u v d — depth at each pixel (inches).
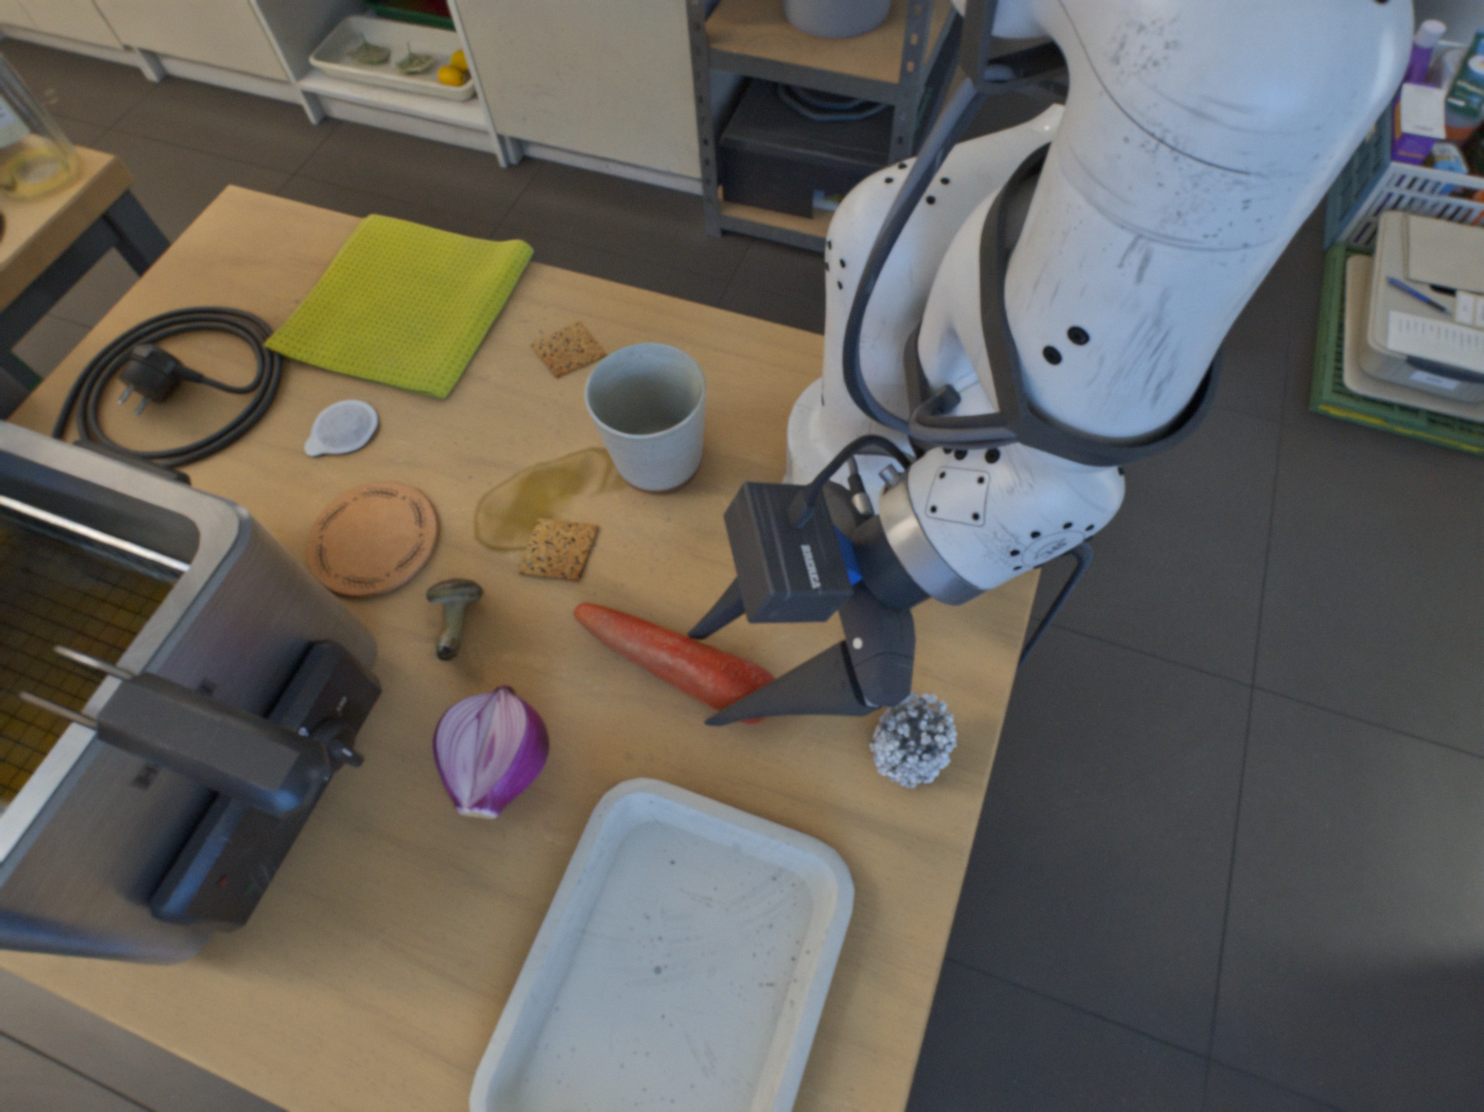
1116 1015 50.97
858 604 18.91
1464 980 51.27
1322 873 54.29
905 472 18.03
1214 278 10.25
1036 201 11.39
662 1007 20.19
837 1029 19.98
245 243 32.89
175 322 30.81
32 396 29.64
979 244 13.56
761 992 20.28
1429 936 52.43
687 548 26.06
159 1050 51.54
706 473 27.29
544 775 22.97
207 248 32.83
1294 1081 49.14
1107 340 11.42
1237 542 65.47
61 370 30.16
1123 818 56.26
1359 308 73.19
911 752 20.82
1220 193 9.15
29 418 29.19
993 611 24.80
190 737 14.69
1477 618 62.02
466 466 27.70
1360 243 77.77
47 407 29.39
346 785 22.98
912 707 21.19
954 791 22.46
